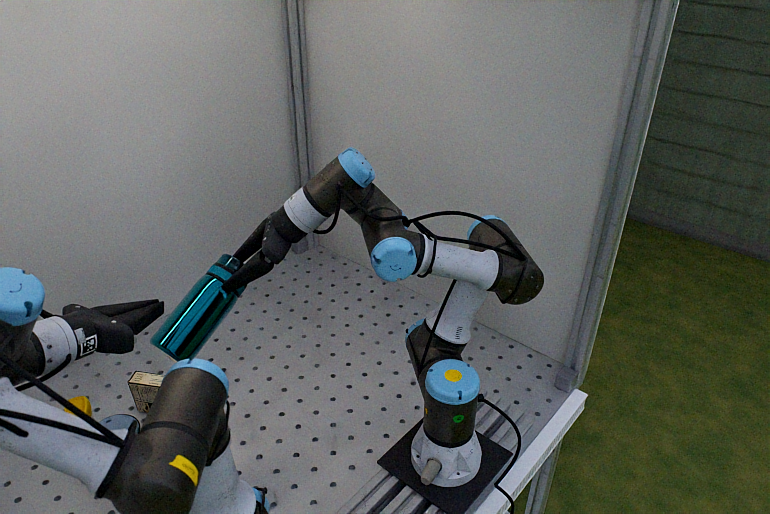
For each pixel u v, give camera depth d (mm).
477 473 1036
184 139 1357
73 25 1087
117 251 1326
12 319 560
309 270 1680
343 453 1129
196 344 894
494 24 1118
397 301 1553
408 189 1450
